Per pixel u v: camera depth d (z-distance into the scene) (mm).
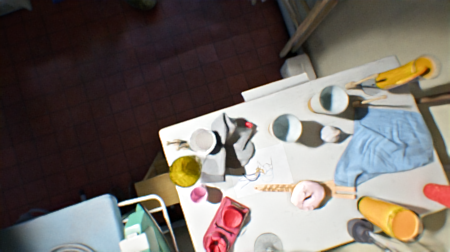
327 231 546
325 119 569
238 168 555
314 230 546
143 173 1383
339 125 568
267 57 1455
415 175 561
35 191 1364
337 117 570
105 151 1390
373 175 557
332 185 549
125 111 1412
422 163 554
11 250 504
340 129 567
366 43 857
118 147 1393
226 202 538
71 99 1413
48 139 1391
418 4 629
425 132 567
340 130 567
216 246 530
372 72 581
